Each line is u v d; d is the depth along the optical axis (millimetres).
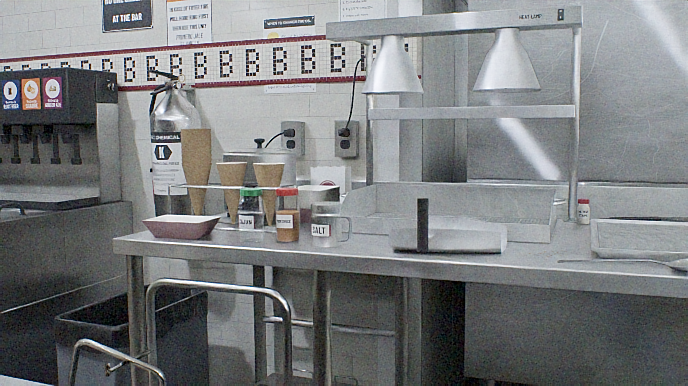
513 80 1503
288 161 1940
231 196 1727
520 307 2115
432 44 2139
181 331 2101
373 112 1986
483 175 2121
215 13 2270
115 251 1581
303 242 1504
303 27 2148
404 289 2022
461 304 2770
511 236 1481
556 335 2079
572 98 1774
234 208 1740
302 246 1452
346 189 2020
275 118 2219
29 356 2006
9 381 613
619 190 1795
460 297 2743
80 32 2503
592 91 1973
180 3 2318
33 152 2400
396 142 2066
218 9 2264
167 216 1683
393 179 2081
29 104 2252
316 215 1437
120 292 2404
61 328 1877
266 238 1565
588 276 1175
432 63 2146
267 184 1673
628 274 1150
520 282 1222
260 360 2238
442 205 1878
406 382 2058
